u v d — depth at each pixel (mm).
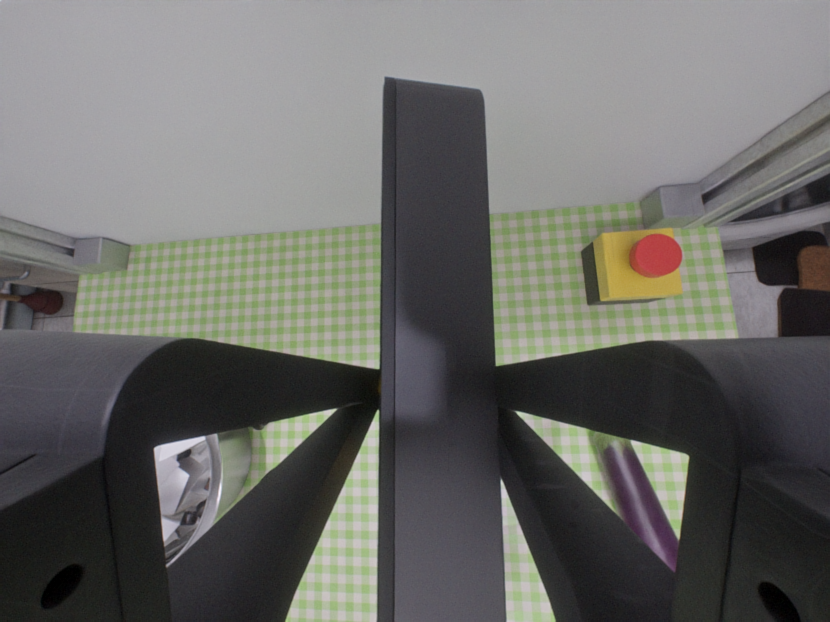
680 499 308
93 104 195
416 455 66
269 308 388
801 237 1004
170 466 342
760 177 253
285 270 393
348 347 369
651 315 335
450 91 82
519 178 297
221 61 170
